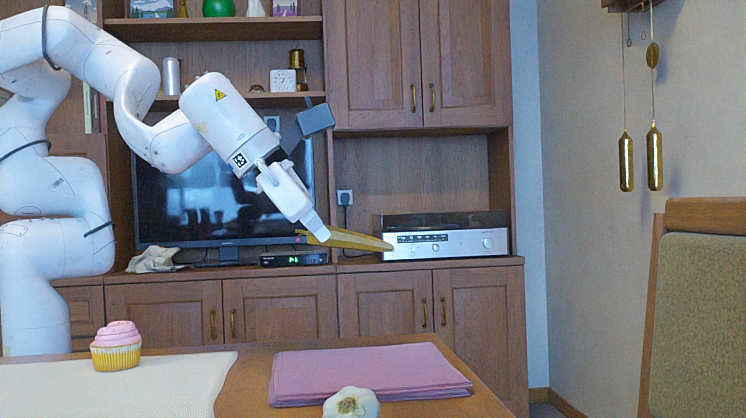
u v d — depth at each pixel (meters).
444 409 0.647
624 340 2.389
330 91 2.688
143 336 2.562
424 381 0.704
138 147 0.960
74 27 1.007
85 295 2.540
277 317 2.606
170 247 2.788
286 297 2.614
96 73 1.031
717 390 0.679
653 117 2.128
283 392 0.683
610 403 2.524
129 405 0.697
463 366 0.807
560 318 3.002
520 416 2.697
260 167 0.835
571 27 2.750
